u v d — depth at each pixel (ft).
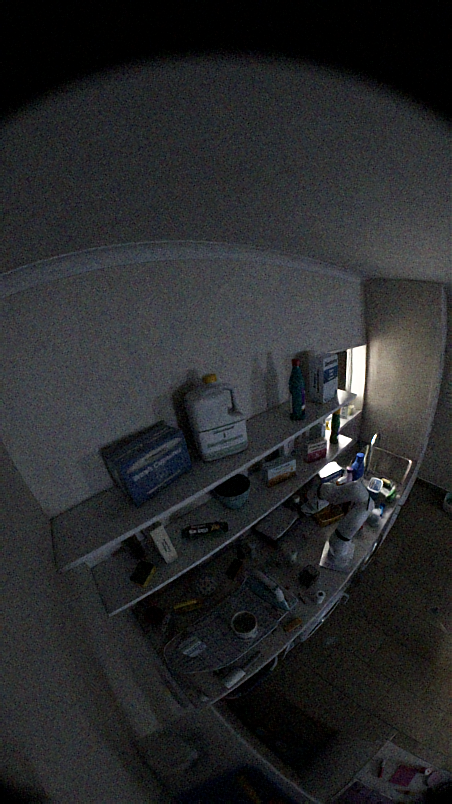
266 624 2.822
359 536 4.064
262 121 0.306
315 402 3.807
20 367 1.564
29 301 1.380
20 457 1.812
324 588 3.353
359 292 4.477
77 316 1.731
